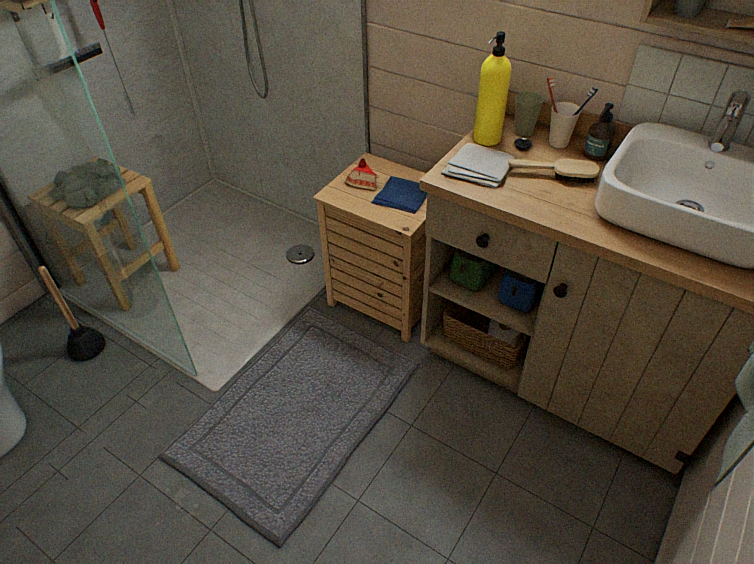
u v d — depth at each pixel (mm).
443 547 1622
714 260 1288
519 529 1654
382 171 1999
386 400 1952
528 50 1605
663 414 1551
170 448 1836
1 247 2107
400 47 1829
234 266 2430
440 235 1617
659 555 1571
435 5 1679
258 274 2395
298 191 2554
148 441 1864
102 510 1706
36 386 2018
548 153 1595
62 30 1196
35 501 1728
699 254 1297
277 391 1987
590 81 1561
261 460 1807
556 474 1770
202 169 2776
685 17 1266
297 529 1661
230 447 1840
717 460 1414
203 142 2712
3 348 2138
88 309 2262
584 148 1572
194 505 1714
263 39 2126
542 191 1474
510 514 1685
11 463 1815
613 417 1668
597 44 1494
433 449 1833
